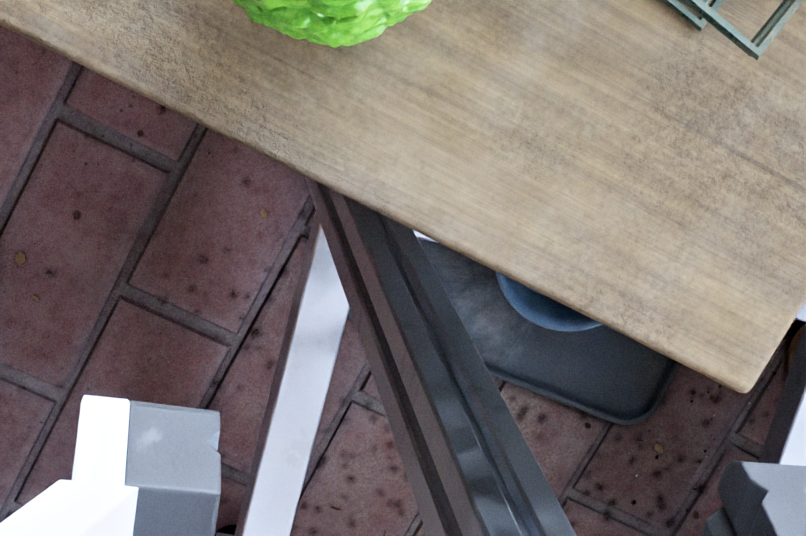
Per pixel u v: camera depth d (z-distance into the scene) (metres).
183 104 0.398
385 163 0.411
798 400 1.206
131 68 0.394
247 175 1.229
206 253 1.243
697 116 0.419
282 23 0.355
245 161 1.225
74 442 1.274
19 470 1.275
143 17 0.390
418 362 0.734
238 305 1.259
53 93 1.188
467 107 0.409
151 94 0.397
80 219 1.220
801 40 0.417
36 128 1.194
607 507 1.365
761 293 0.437
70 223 1.220
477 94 0.409
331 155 0.408
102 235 1.226
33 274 1.228
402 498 1.332
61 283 1.233
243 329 1.268
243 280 1.254
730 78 0.417
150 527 0.152
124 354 1.258
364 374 1.295
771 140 0.424
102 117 1.199
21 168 1.202
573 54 0.409
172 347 1.262
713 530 0.180
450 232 0.419
